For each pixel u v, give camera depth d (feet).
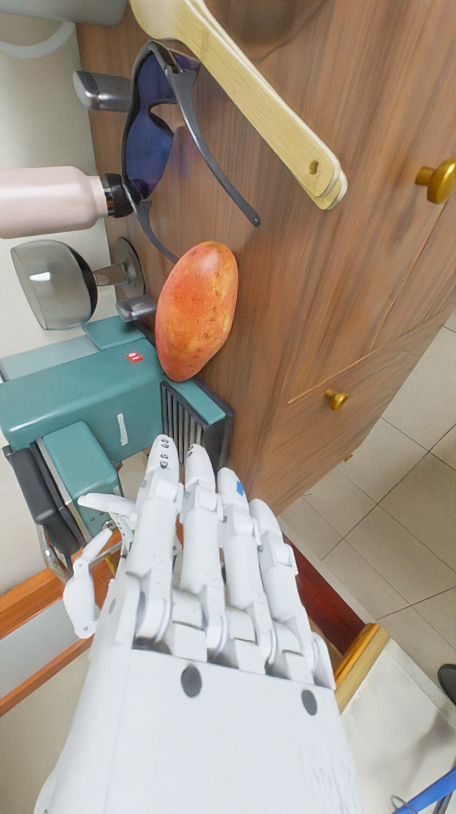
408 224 1.006
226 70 0.717
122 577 0.280
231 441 1.565
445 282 1.715
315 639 0.354
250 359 1.177
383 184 0.784
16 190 1.109
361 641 5.436
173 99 0.888
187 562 0.343
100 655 0.231
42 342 1.977
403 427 3.636
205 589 0.317
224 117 0.838
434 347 3.031
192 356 1.092
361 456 4.314
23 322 1.829
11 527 2.825
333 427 2.099
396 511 4.212
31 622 3.269
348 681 4.900
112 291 2.073
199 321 0.951
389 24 0.510
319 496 5.417
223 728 0.218
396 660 5.164
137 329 1.738
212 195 0.991
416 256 1.215
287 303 0.929
